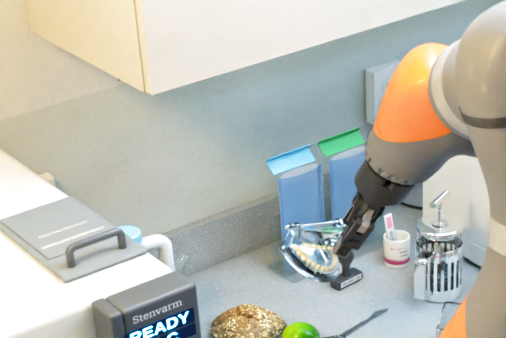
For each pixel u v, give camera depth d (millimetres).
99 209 2135
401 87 1600
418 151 1638
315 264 1860
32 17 1898
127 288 1523
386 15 1854
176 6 1644
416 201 2474
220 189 2266
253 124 2248
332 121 2352
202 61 1702
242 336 2056
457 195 2213
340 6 1798
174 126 2152
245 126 2240
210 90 2164
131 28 1655
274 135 2286
